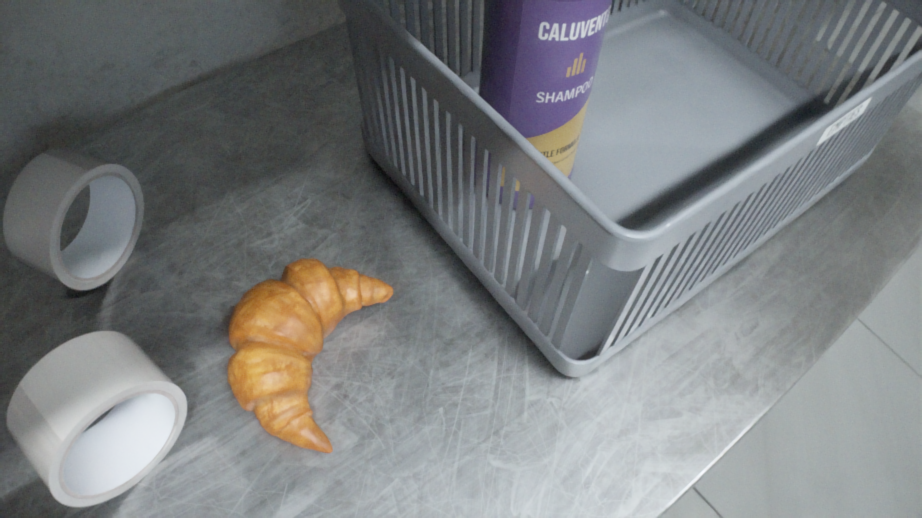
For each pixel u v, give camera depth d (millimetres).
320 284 426
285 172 543
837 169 489
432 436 414
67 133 598
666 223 302
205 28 622
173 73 633
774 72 612
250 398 387
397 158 497
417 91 404
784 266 500
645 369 445
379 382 435
